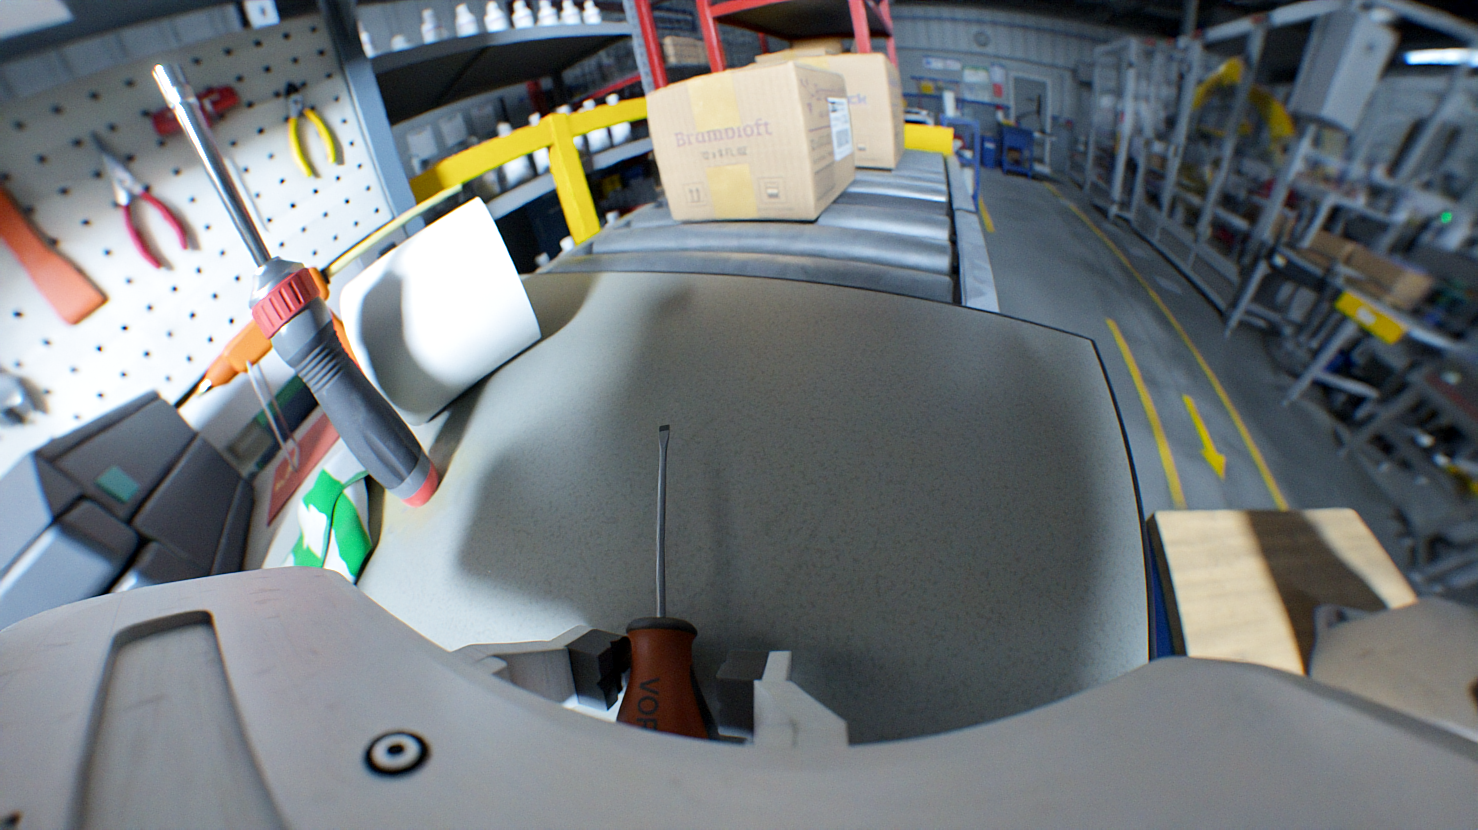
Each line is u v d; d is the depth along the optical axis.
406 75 0.405
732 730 0.059
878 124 0.463
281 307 0.065
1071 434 0.110
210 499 0.103
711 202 0.366
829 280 0.252
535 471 0.150
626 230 0.425
